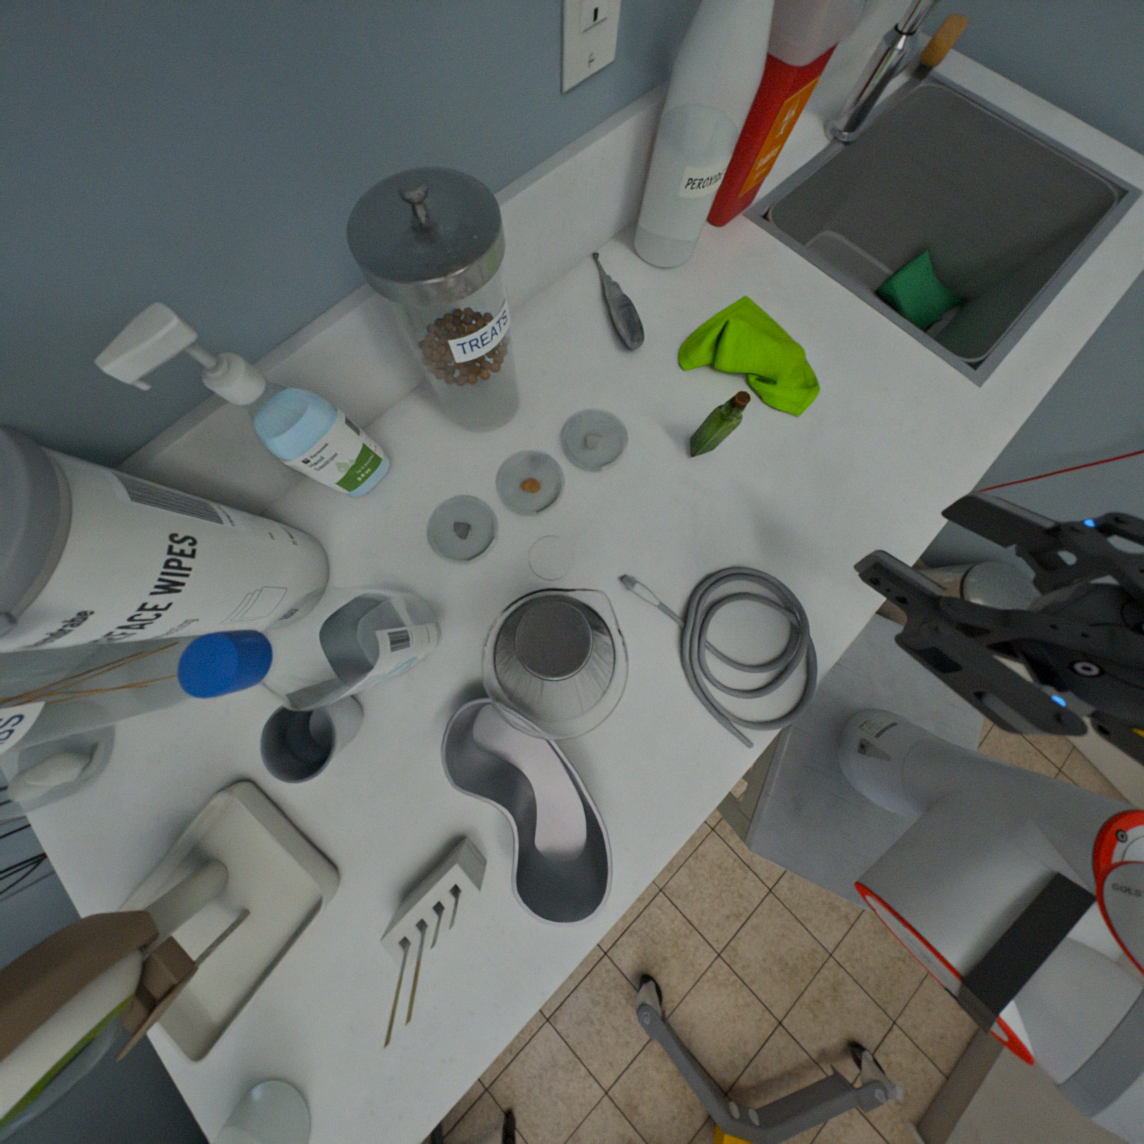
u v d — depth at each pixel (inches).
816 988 37.68
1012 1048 8.67
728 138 10.30
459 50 7.29
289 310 8.72
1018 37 16.65
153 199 5.90
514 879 8.56
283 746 9.40
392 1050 9.01
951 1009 37.13
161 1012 7.18
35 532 4.71
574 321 13.92
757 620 11.42
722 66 8.86
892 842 16.16
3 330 5.74
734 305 14.04
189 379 8.24
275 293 8.24
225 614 8.32
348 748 10.63
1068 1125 29.13
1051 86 16.90
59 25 4.31
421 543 12.00
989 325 15.79
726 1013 37.24
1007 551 34.12
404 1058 8.97
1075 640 4.77
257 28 5.37
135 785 10.39
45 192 5.10
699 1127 35.10
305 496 12.38
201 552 7.27
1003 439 12.81
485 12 7.12
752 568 11.57
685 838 10.09
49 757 9.74
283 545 9.85
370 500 12.34
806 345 13.69
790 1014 37.18
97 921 7.02
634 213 14.64
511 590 11.66
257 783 10.41
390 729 10.75
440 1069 8.92
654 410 13.05
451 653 11.24
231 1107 8.73
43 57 4.39
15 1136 24.36
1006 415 13.03
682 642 11.01
